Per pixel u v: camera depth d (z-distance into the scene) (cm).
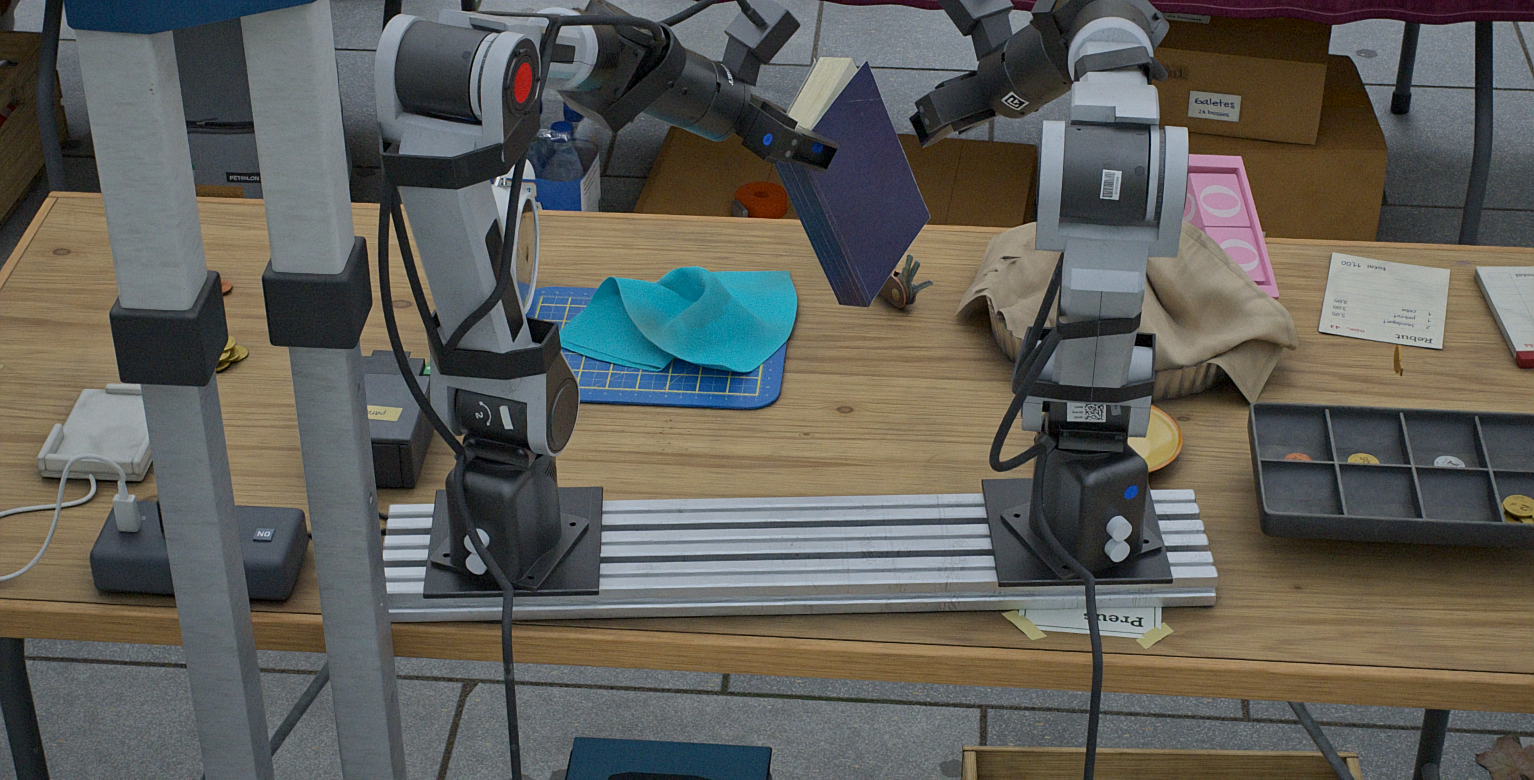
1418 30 405.5
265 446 208.5
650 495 202.8
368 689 183.5
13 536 198.6
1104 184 158.9
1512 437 202.3
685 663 189.0
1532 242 379.7
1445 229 382.9
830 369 217.8
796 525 195.4
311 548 197.2
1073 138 159.6
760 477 204.8
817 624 189.4
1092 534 186.6
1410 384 215.7
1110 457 185.8
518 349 177.8
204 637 175.4
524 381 180.2
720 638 188.1
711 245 235.0
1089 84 165.4
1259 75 350.6
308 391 169.4
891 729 290.4
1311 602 191.5
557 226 237.9
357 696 184.0
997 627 189.1
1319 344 220.9
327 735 289.7
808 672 188.5
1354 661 185.8
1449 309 225.5
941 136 198.0
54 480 204.7
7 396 214.7
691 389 214.7
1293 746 287.8
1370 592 192.4
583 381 215.7
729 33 197.8
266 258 233.2
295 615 190.4
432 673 298.7
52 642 303.5
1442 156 401.7
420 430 204.4
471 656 190.2
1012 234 228.9
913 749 287.6
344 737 186.3
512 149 166.4
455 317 176.1
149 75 151.1
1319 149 354.5
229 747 180.9
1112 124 162.4
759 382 215.5
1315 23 357.5
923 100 190.4
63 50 433.5
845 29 439.6
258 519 193.7
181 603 173.9
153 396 164.4
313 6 153.8
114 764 285.8
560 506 195.5
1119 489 185.5
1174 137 159.1
